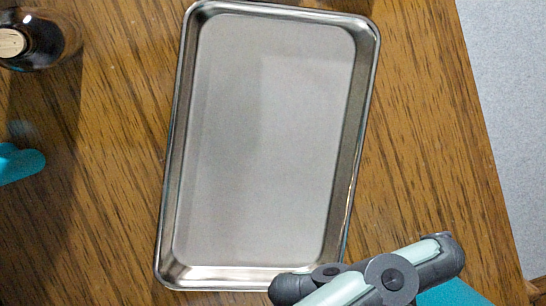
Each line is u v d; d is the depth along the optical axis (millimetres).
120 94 389
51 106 382
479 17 1226
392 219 449
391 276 168
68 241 400
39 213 393
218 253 423
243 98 406
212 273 418
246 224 424
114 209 403
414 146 441
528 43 1261
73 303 409
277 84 409
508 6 1235
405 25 421
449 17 455
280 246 433
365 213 443
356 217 442
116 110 391
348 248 445
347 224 420
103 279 410
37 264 399
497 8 1231
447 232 185
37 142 384
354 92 416
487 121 1276
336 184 429
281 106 413
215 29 393
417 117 437
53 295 405
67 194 394
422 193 450
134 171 401
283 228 430
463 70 466
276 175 421
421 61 429
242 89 405
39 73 376
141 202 406
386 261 170
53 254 400
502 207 497
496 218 498
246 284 415
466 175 455
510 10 1238
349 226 442
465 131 448
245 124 410
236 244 425
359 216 442
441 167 449
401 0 417
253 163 416
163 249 400
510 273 511
